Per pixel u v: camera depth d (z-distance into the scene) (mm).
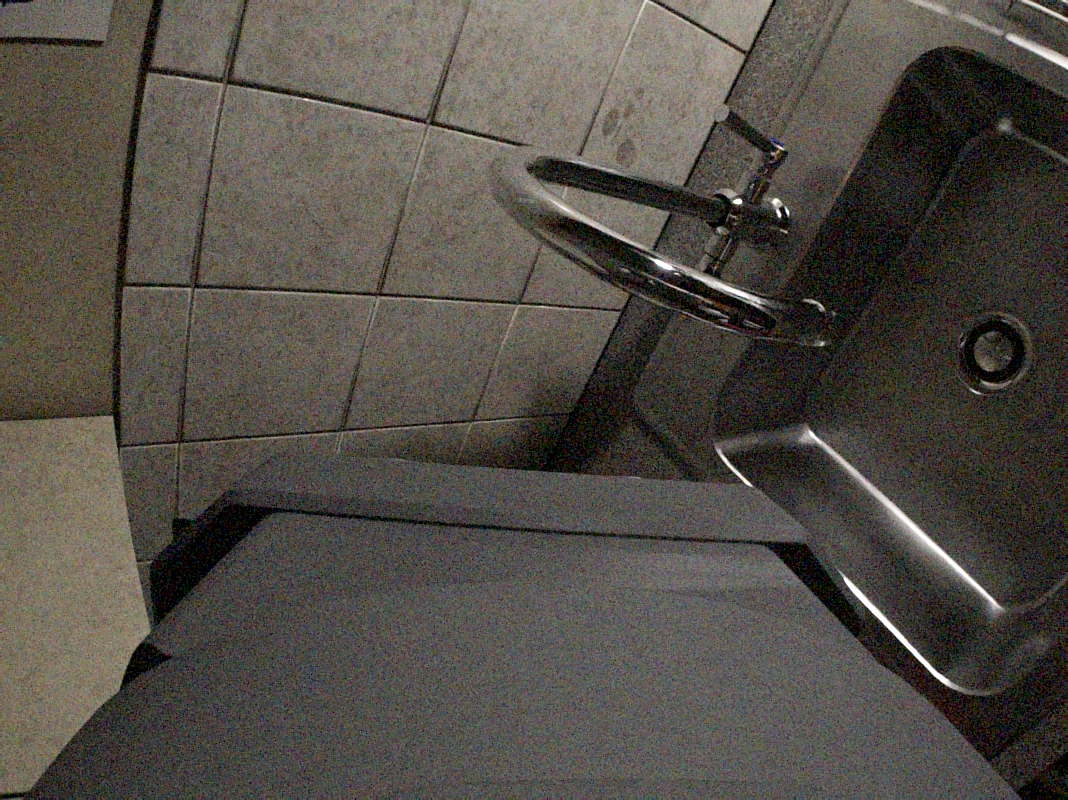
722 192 535
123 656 329
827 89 532
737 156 614
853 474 706
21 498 375
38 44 291
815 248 569
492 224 565
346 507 93
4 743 251
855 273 632
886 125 509
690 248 666
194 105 369
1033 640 476
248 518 91
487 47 454
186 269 434
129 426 483
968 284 600
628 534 95
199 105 371
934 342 632
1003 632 537
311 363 551
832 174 537
